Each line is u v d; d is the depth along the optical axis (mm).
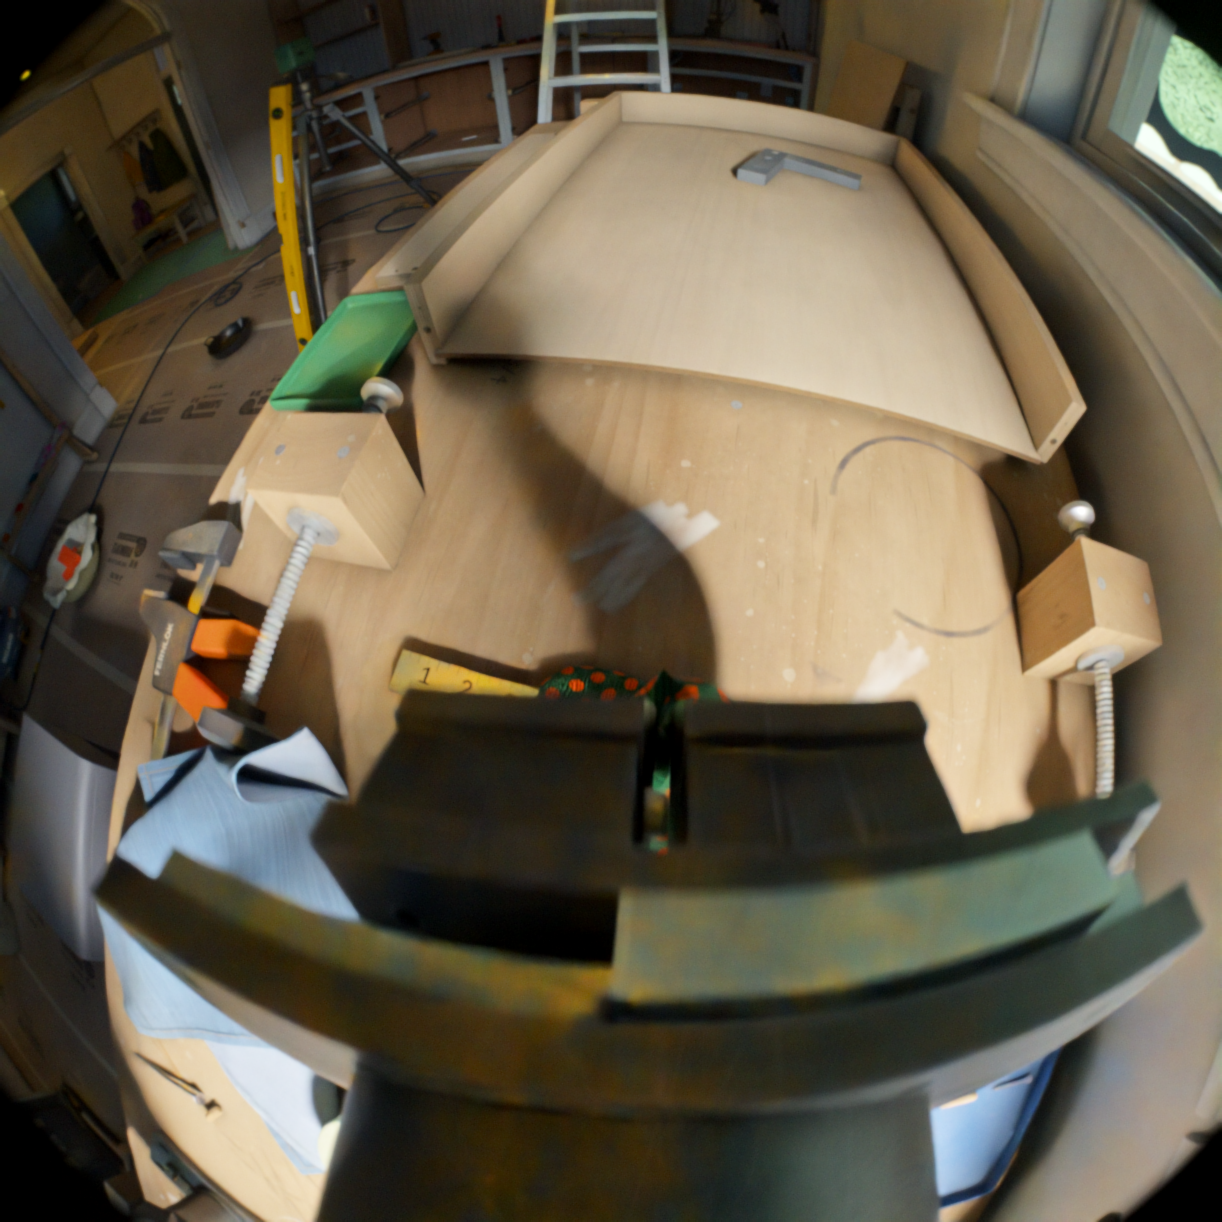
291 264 1265
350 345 440
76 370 1442
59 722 1114
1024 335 353
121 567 1379
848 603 322
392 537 330
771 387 379
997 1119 150
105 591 1340
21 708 1105
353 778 284
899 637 312
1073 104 236
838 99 920
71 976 673
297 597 334
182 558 328
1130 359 274
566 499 357
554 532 347
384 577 338
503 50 1710
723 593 327
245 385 1712
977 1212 99
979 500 354
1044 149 257
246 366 1772
